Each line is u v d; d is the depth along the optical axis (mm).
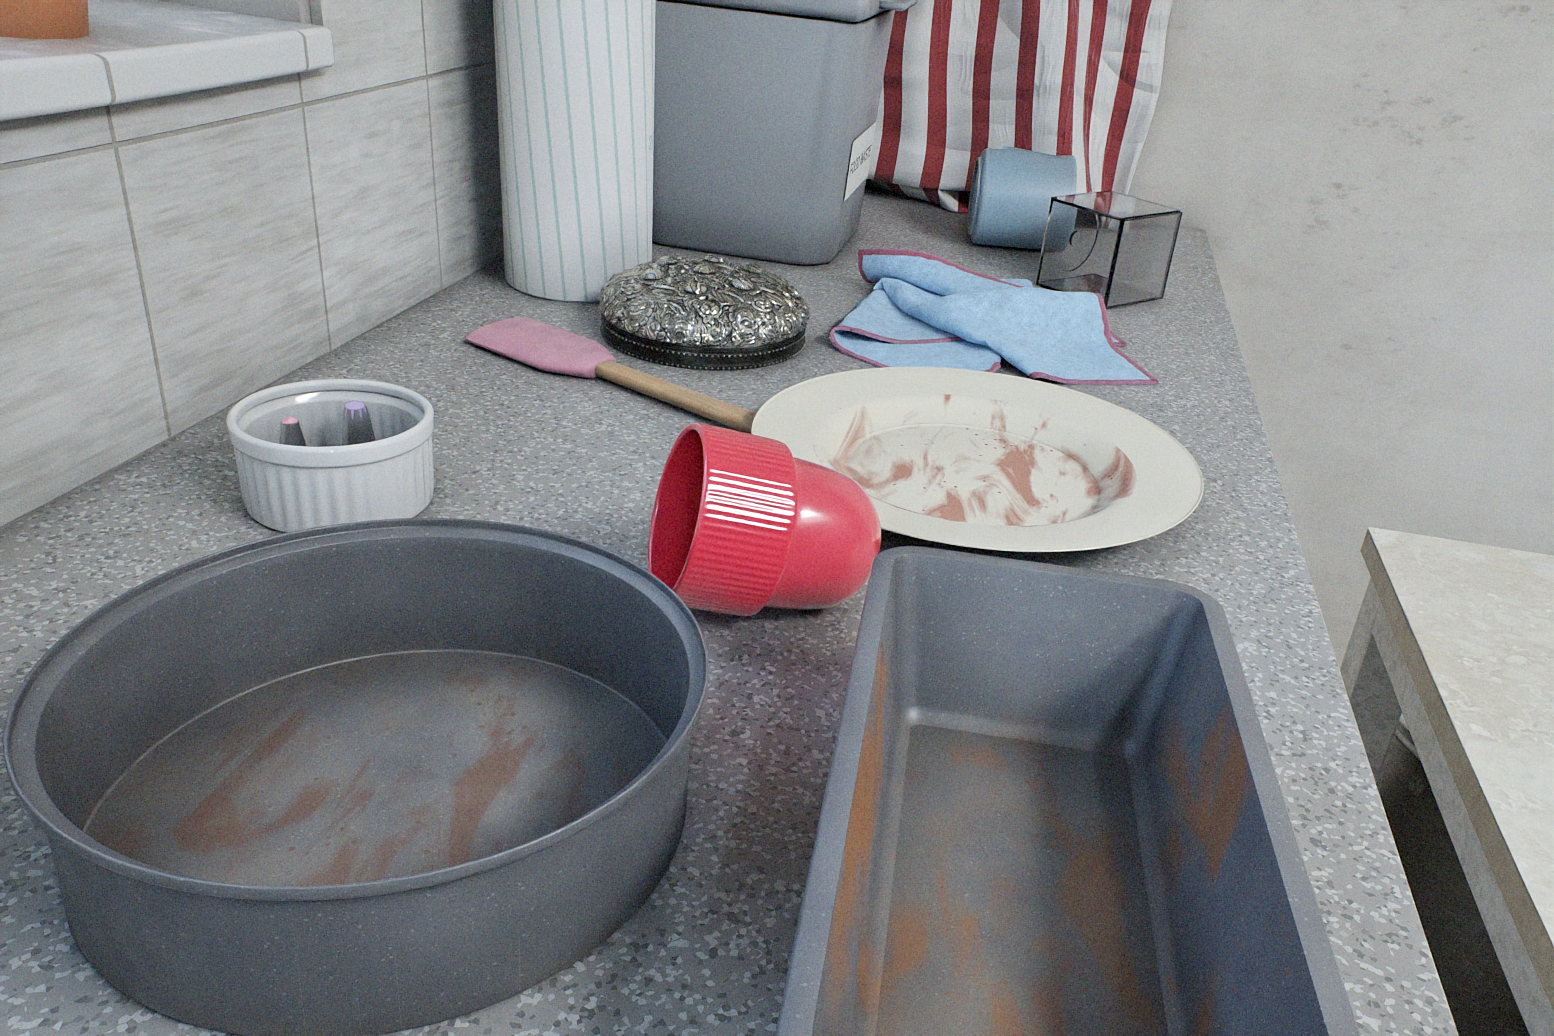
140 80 585
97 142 583
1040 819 444
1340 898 426
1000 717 489
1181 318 1030
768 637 539
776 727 482
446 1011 347
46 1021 343
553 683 492
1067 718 486
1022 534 603
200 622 445
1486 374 1357
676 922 389
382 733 456
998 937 392
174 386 657
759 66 997
